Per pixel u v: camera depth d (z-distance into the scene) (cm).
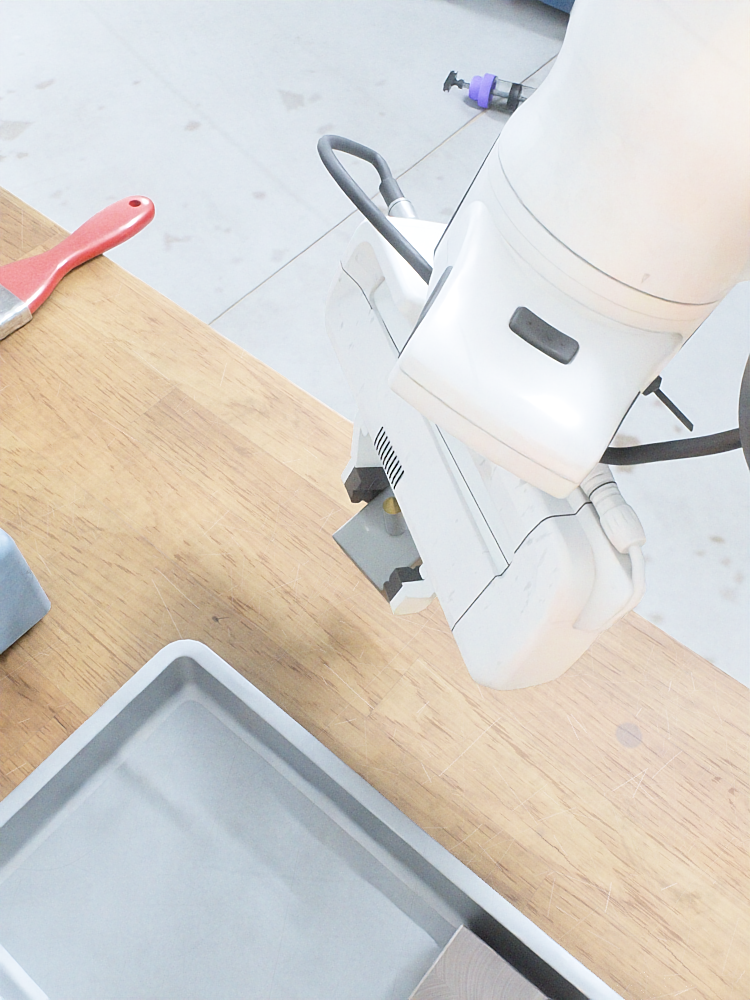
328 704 47.1
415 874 42.0
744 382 20.4
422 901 41.7
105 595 50.4
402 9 243.3
